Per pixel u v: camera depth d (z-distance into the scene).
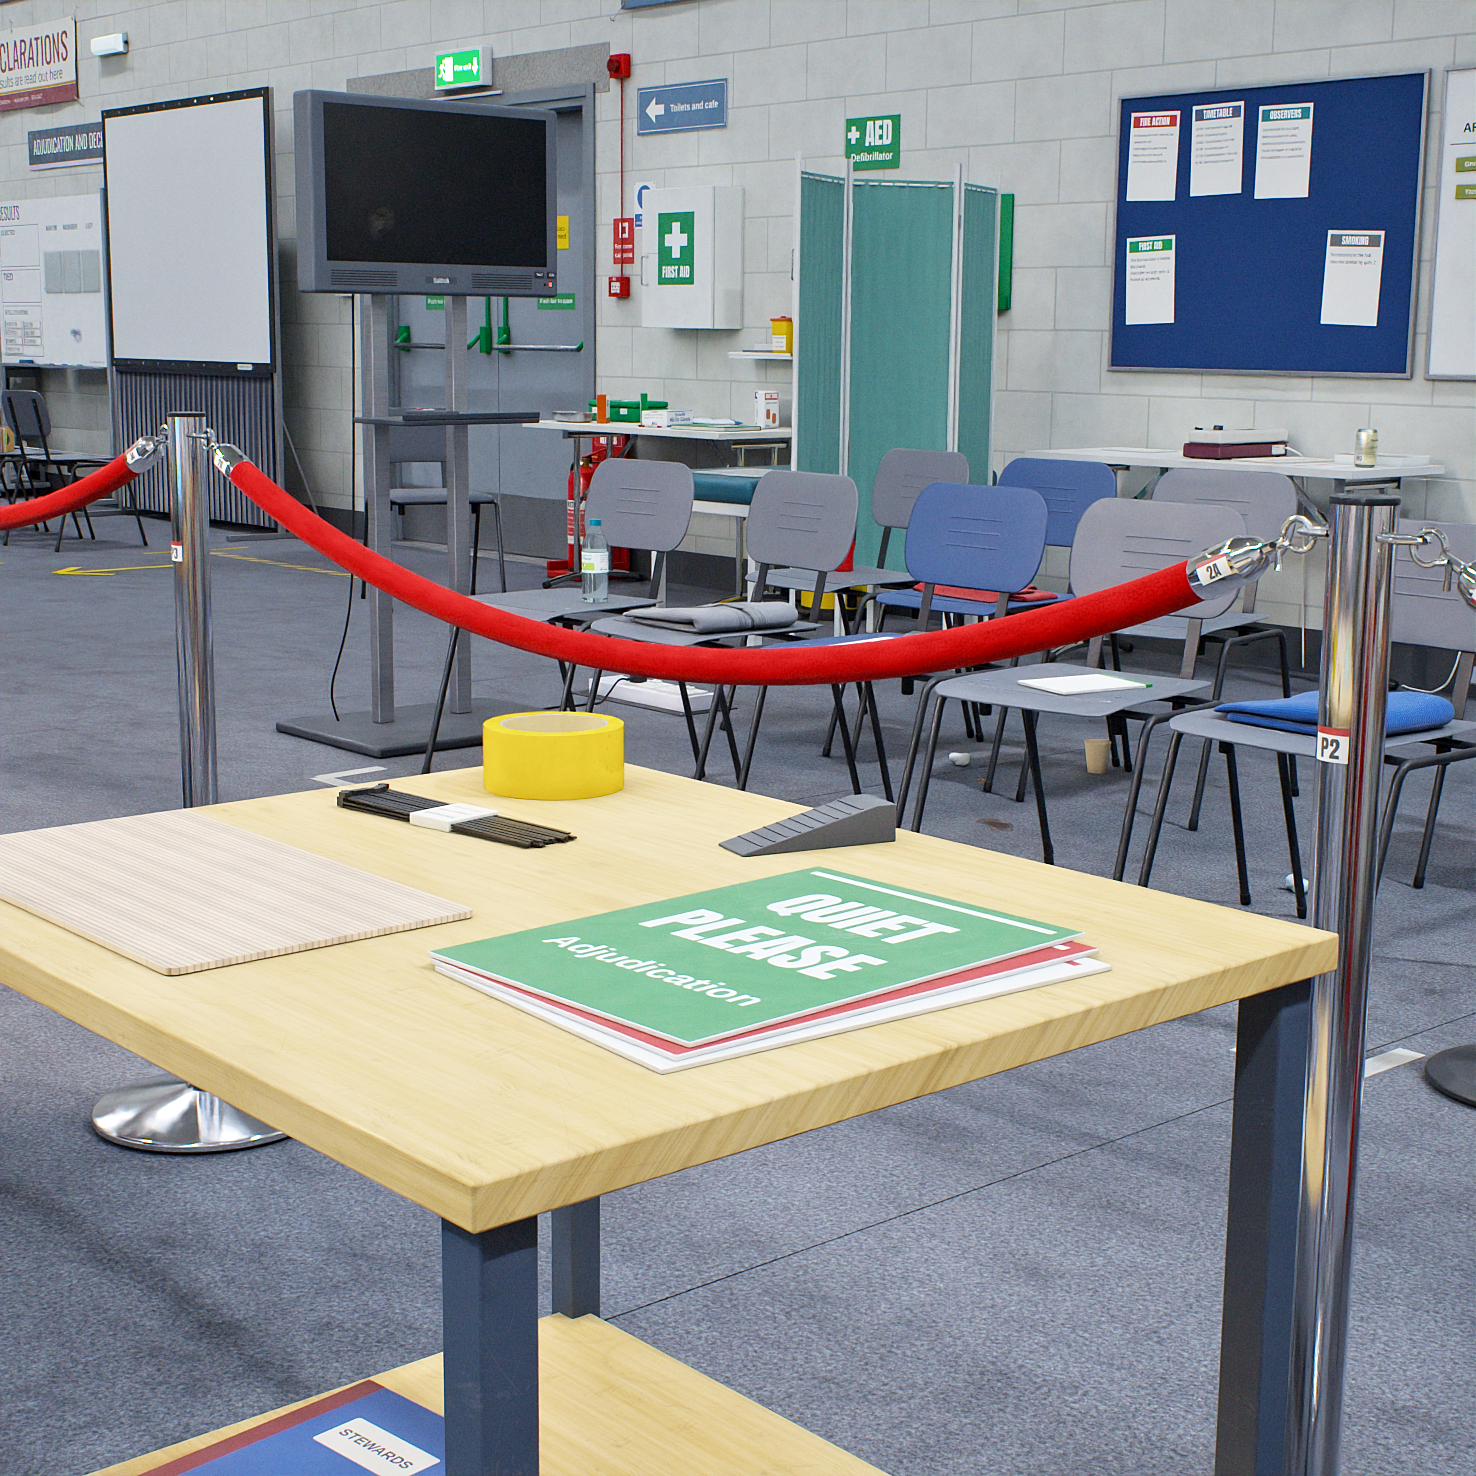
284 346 12.320
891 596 5.785
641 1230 2.831
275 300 11.719
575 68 10.135
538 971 1.166
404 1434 1.622
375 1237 2.801
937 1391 2.409
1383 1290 2.675
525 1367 0.944
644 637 5.055
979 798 5.472
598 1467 1.609
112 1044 3.541
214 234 12.088
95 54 13.487
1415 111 7.005
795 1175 3.020
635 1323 2.566
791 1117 1.014
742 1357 2.484
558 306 10.686
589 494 5.864
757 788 5.565
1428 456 7.024
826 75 8.947
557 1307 1.864
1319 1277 1.768
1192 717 3.982
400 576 2.673
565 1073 1.034
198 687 3.091
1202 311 7.694
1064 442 8.237
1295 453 7.493
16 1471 2.222
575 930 1.246
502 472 11.183
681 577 9.976
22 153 14.511
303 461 12.305
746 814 1.591
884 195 7.295
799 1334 2.542
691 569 9.918
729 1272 2.707
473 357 11.260
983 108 8.350
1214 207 7.609
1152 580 1.826
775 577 6.204
